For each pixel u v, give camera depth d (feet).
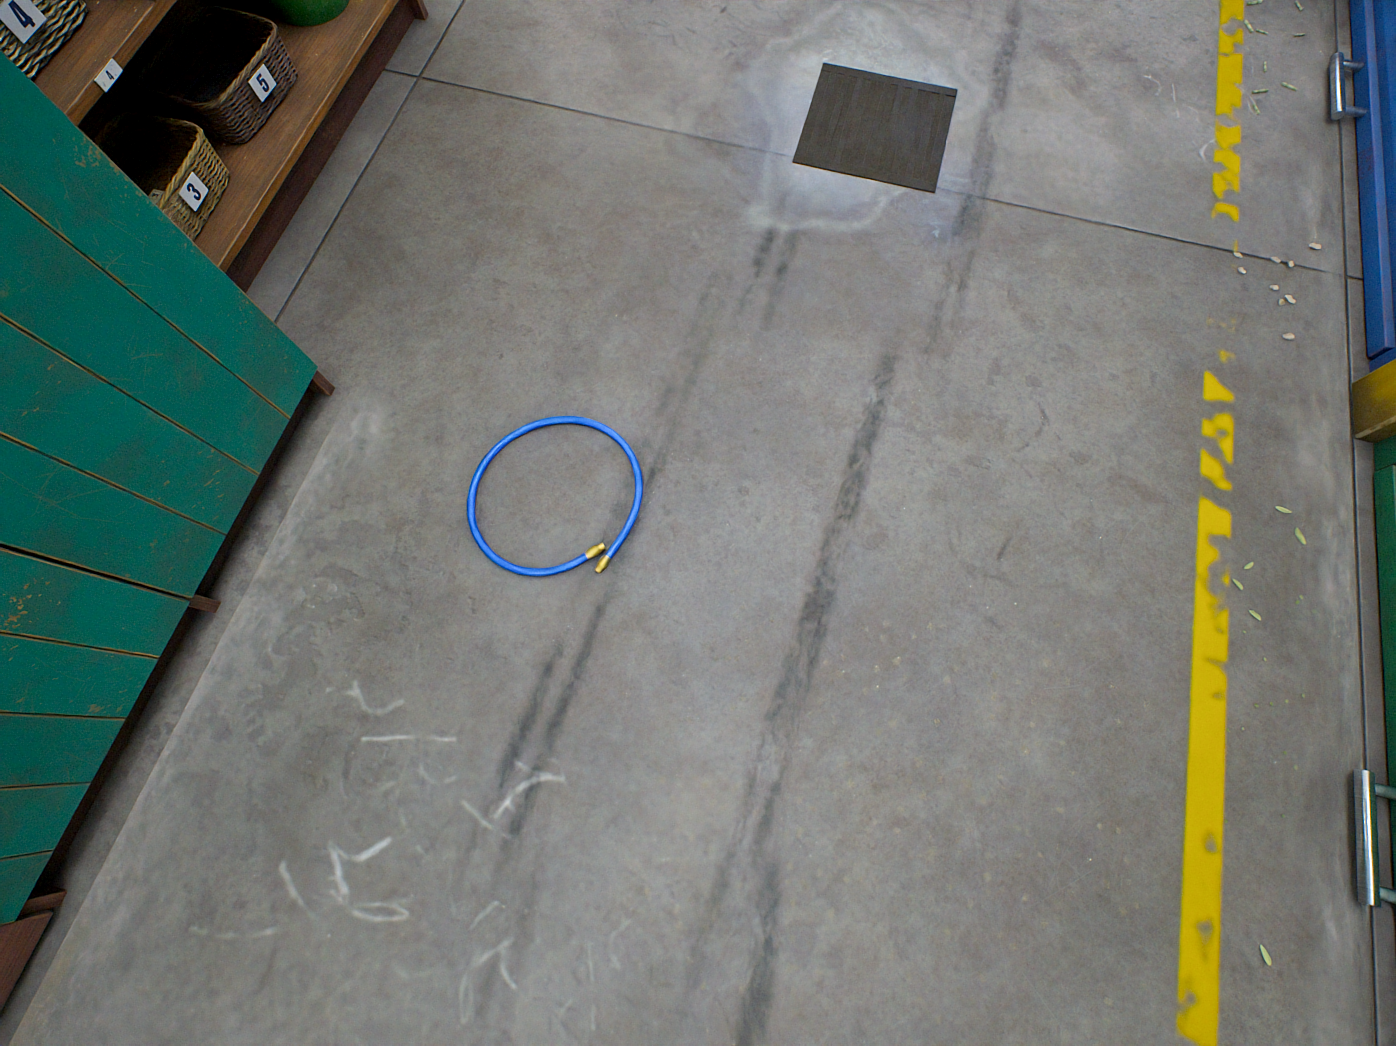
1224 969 2.972
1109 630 3.471
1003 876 3.095
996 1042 2.884
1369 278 4.137
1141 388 3.944
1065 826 3.165
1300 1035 2.890
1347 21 4.967
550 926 3.031
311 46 4.434
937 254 4.268
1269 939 3.010
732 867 3.109
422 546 3.628
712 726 3.317
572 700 3.359
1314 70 4.801
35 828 2.771
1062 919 3.037
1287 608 3.508
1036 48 4.878
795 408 3.903
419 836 3.154
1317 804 3.195
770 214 4.376
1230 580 3.559
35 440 2.377
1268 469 3.771
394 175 4.490
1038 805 3.195
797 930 3.024
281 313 4.143
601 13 5.007
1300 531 3.638
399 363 4.008
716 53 4.866
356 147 4.573
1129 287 4.182
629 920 3.038
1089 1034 2.893
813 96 4.711
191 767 3.257
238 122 4.033
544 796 3.211
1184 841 3.143
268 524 3.671
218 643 3.456
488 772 3.248
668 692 3.371
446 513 3.691
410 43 4.905
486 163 4.524
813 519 3.676
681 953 2.995
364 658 3.430
